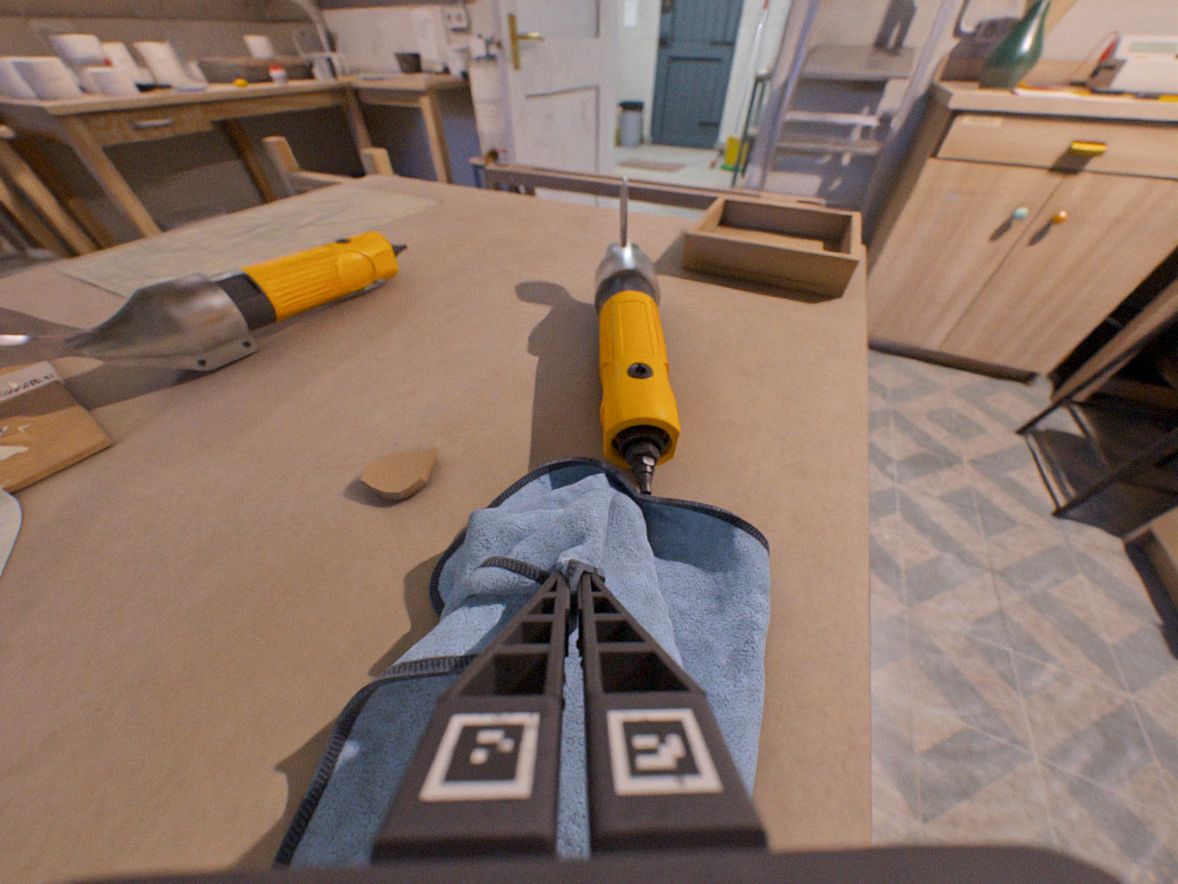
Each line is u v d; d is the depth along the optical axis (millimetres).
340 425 234
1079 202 1234
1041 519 1171
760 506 193
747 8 4183
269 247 432
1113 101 1083
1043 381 1649
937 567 1064
